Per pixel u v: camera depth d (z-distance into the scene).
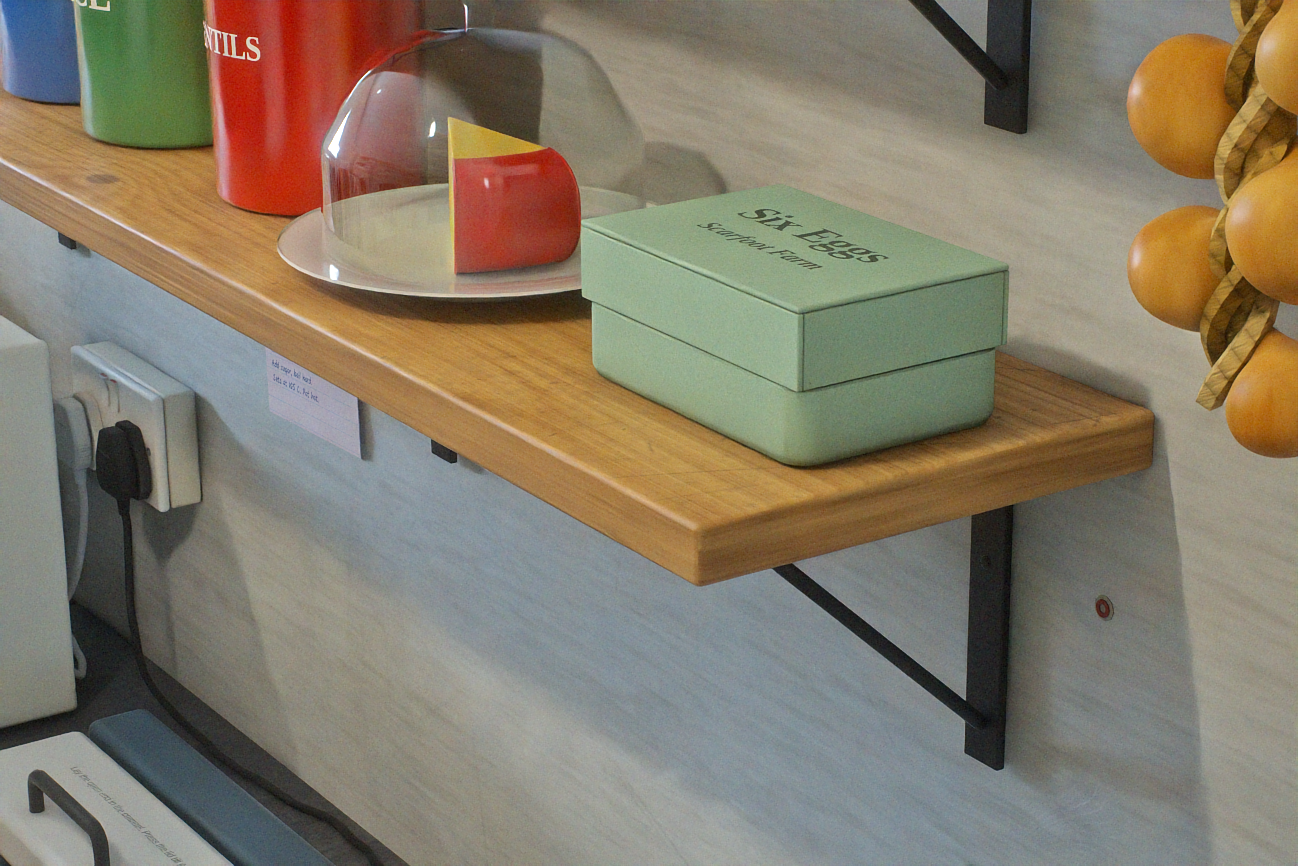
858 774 1.480
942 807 1.425
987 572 1.341
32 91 1.767
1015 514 1.332
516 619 1.747
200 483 2.094
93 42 1.653
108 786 1.883
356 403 1.862
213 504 2.089
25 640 2.092
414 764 1.899
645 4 1.510
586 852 1.732
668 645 1.611
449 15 1.681
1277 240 1.046
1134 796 1.302
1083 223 1.259
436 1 1.690
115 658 2.234
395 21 1.507
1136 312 1.239
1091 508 1.284
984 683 1.359
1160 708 1.274
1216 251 1.095
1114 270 1.246
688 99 1.492
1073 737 1.329
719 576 1.123
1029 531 1.325
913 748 1.435
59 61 1.754
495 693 1.789
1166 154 1.093
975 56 1.250
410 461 1.826
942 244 1.218
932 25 1.318
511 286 1.356
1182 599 1.248
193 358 2.075
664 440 1.201
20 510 2.062
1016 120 1.264
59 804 1.801
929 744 1.423
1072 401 1.243
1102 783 1.318
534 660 1.739
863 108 1.371
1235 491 1.207
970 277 1.183
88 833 1.767
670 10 1.492
